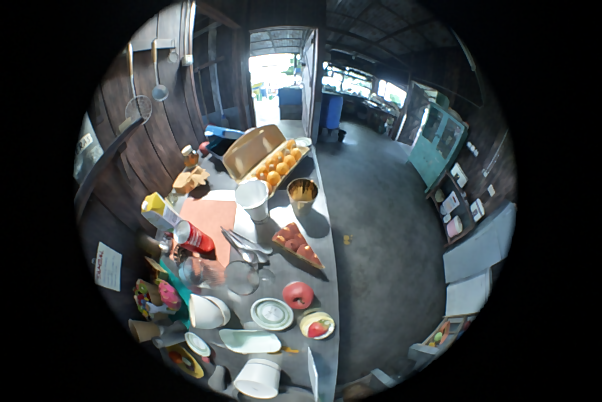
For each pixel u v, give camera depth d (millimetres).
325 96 1496
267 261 272
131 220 117
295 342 113
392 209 1261
